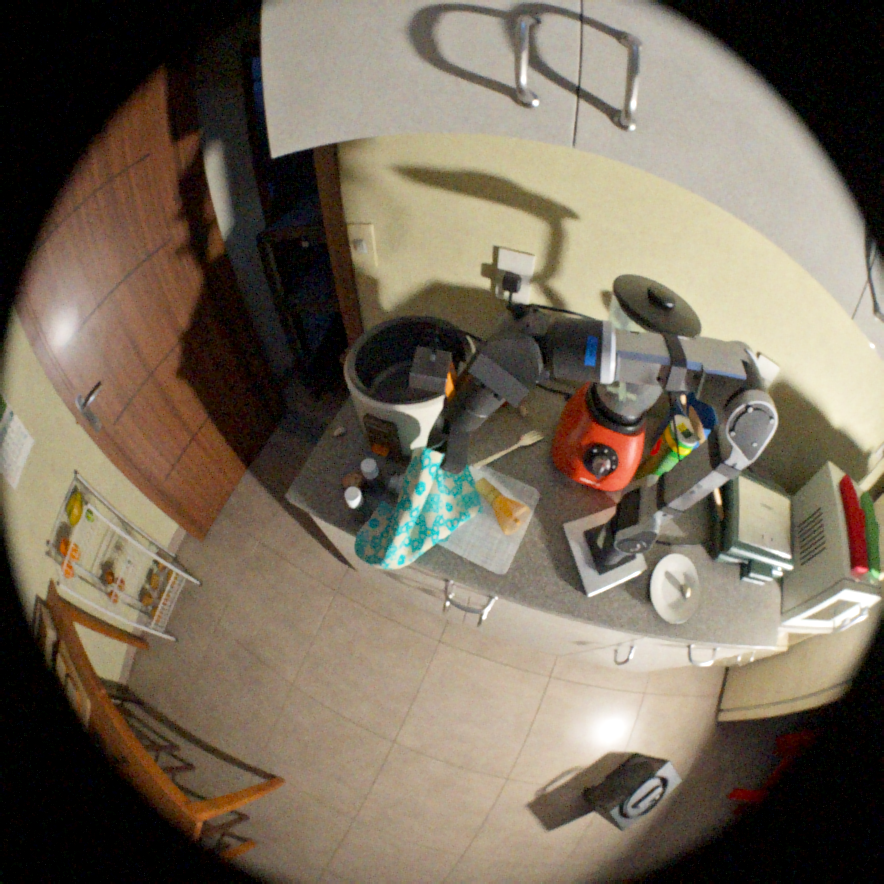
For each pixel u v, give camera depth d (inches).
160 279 31.25
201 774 24.50
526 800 30.59
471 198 22.31
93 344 22.81
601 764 33.17
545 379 32.73
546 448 28.14
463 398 14.99
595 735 36.91
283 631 47.25
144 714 27.79
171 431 42.76
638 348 10.49
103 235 17.30
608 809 21.39
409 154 20.53
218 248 40.96
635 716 37.74
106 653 27.32
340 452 27.81
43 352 13.34
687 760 28.84
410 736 38.53
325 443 28.32
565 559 22.72
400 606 51.52
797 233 5.49
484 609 24.33
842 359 12.93
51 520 19.25
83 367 21.93
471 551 23.15
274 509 60.62
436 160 20.45
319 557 55.73
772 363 18.97
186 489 48.67
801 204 4.43
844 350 12.27
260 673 42.00
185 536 55.20
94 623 24.33
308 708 39.71
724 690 34.87
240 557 54.27
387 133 10.26
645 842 17.79
